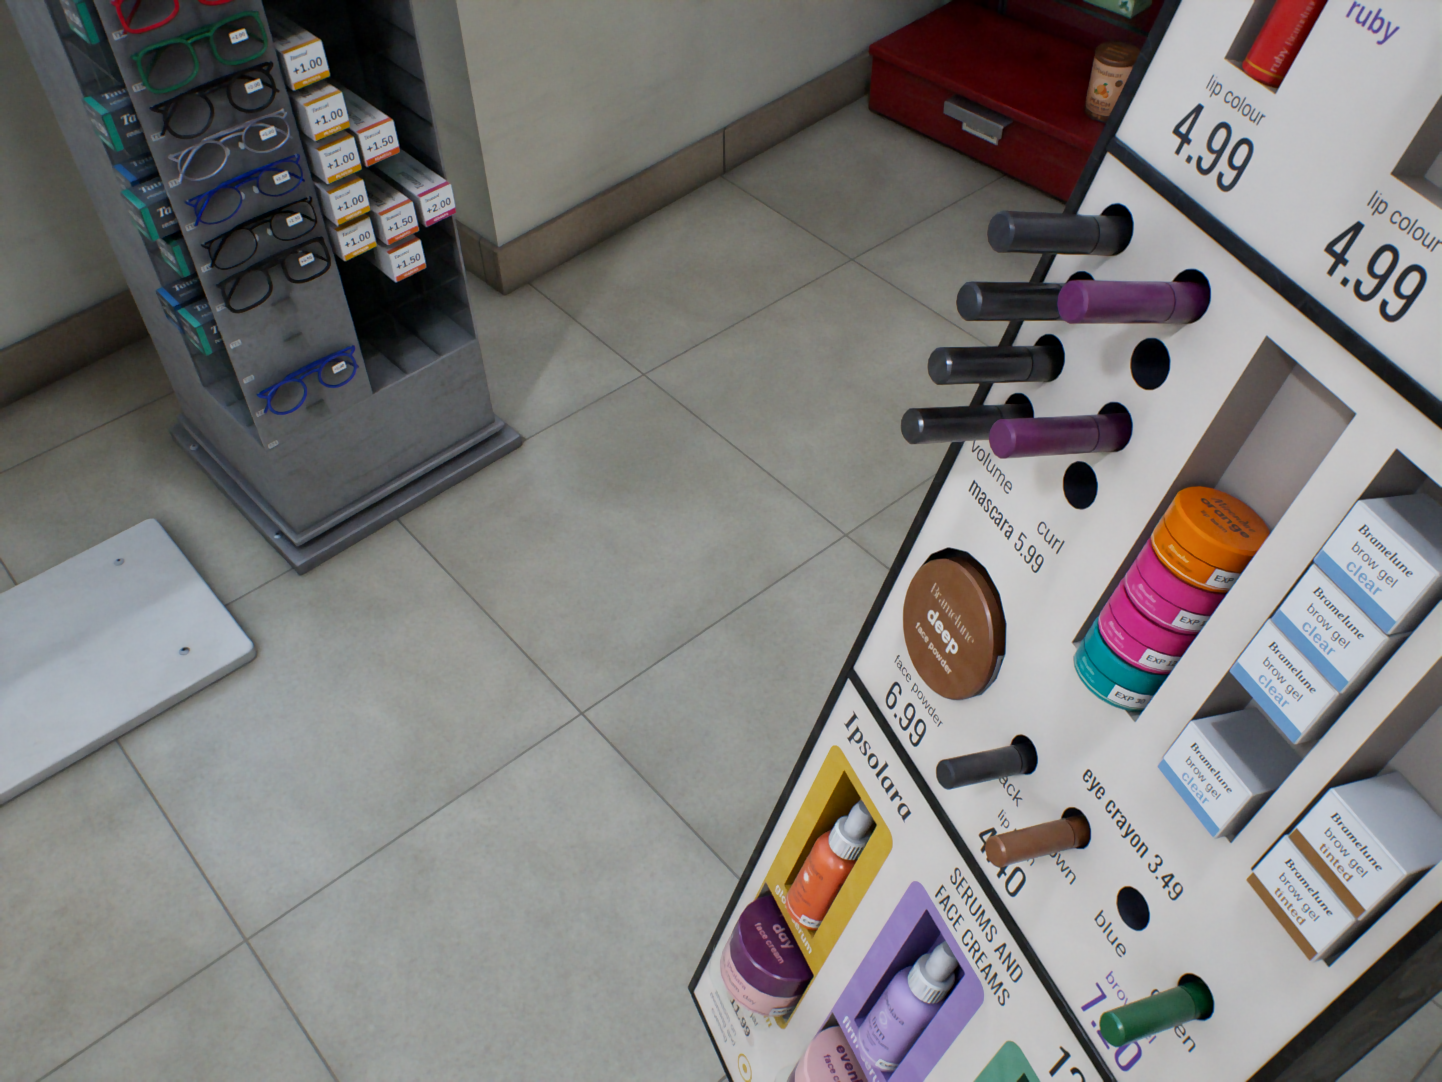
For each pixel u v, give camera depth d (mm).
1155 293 460
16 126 1811
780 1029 787
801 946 757
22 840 1502
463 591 1743
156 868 1476
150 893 1455
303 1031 1349
